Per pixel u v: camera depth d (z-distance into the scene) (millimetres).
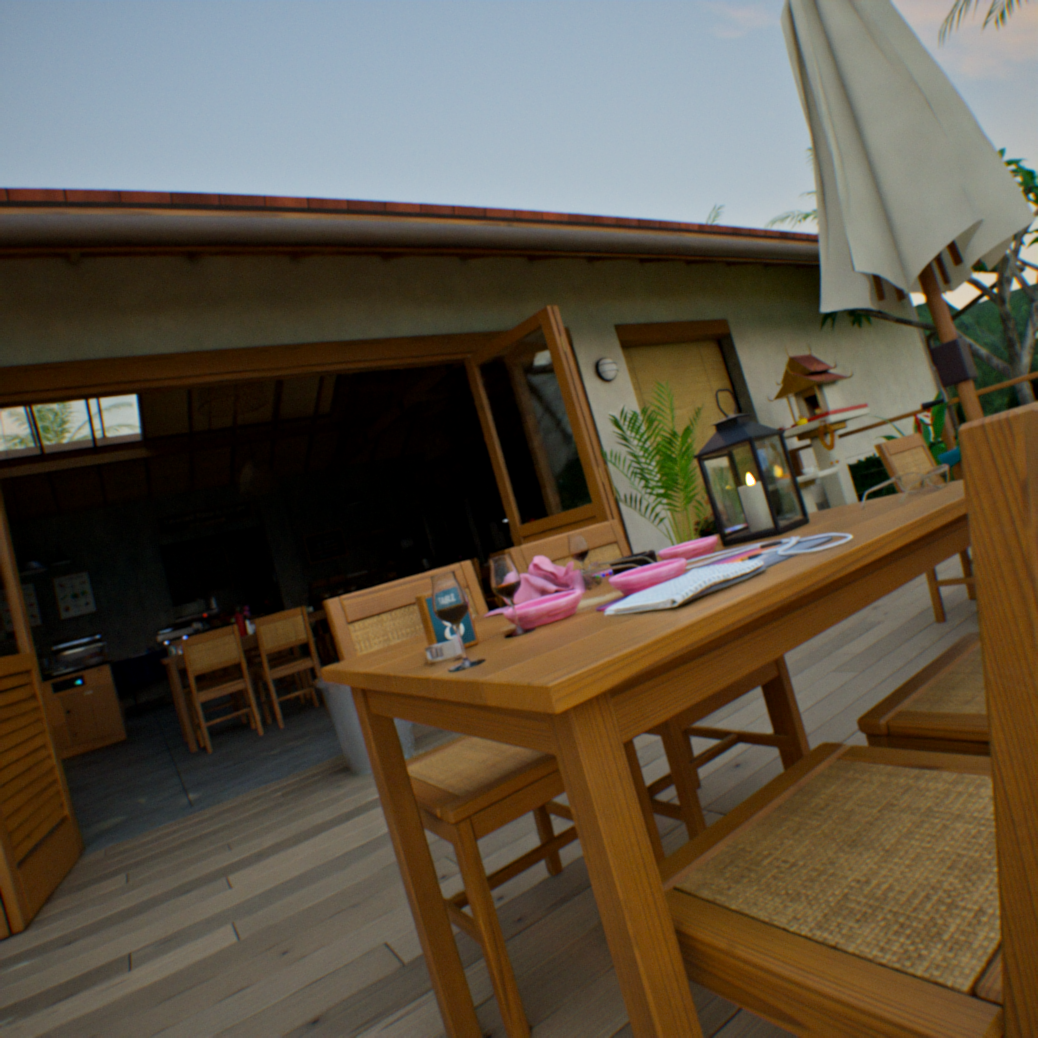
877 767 861
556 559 1919
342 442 10775
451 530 13855
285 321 4014
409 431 11948
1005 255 5328
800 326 6994
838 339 7358
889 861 653
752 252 4776
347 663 1182
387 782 1165
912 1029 448
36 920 2269
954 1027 431
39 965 1891
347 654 1559
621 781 624
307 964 1572
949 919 543
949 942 516
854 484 6201
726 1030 1028
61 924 2182
